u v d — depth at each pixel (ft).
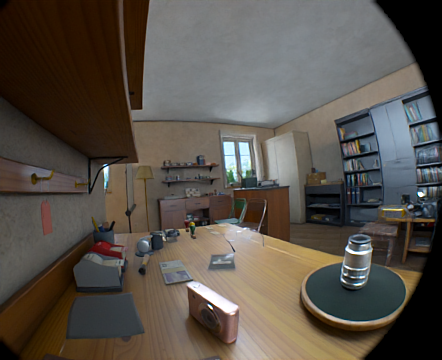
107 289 0.946
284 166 12.120
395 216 2.826
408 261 2.029
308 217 10.538
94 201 2.216
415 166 3.337
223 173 13.405
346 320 0.342
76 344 0.415
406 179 3.845
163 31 4.464
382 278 0.437
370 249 0.489
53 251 0.933
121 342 0.505
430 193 2.550
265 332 0.530
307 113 11.222
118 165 11.433
